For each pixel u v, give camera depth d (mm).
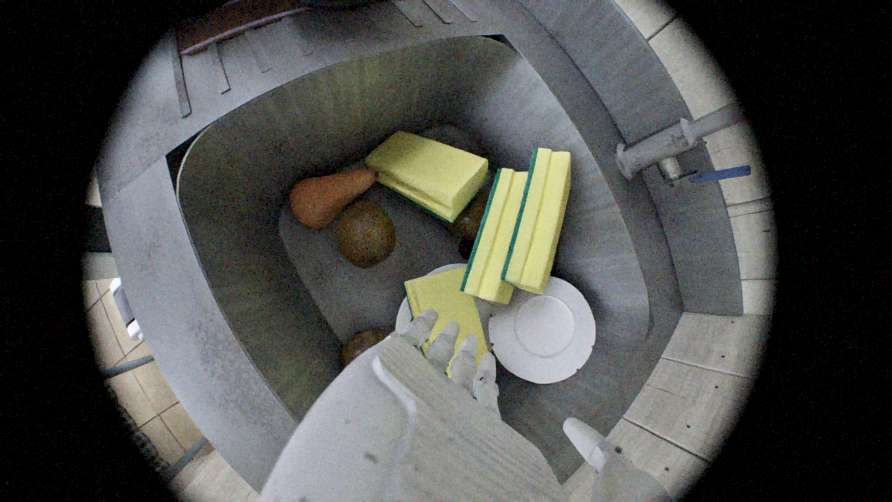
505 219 227
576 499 146
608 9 141
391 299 305
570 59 219
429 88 238
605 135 216
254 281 169
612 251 239
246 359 115
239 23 120
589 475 161
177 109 108
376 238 232
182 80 107
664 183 207
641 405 191
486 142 331
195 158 120
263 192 223
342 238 236
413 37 163
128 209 95
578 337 252
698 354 182
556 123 217
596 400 191
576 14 171
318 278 284
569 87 208
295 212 231
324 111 186
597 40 175
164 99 104
